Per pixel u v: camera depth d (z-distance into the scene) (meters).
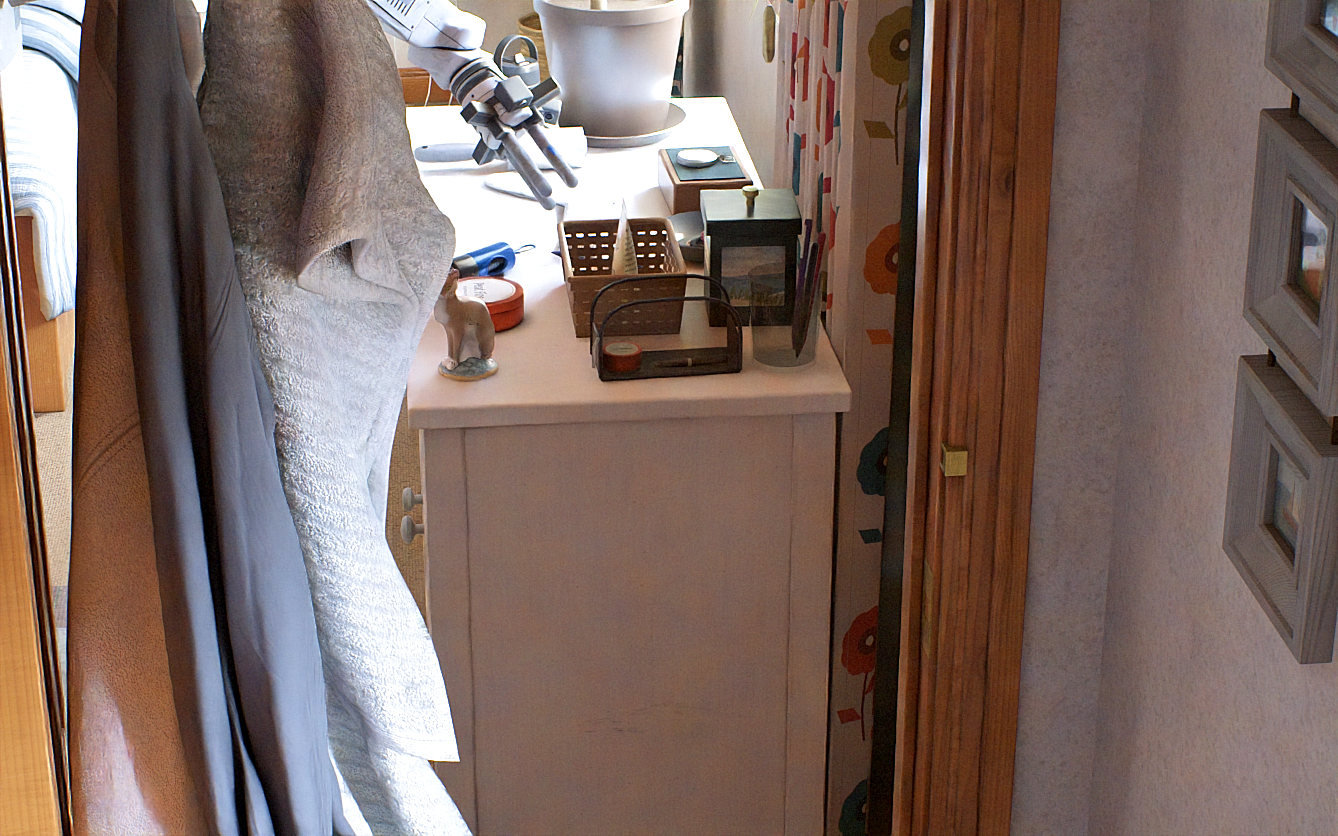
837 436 2.923
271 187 1.554
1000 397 2.114
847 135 2.789
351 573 1.636
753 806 2.980
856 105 2.711
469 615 2.848
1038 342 2.090
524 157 3.128
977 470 2.138
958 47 2.008
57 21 5.329
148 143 1.409
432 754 1.688
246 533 1.476
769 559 2.857
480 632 2.858
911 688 2.272
